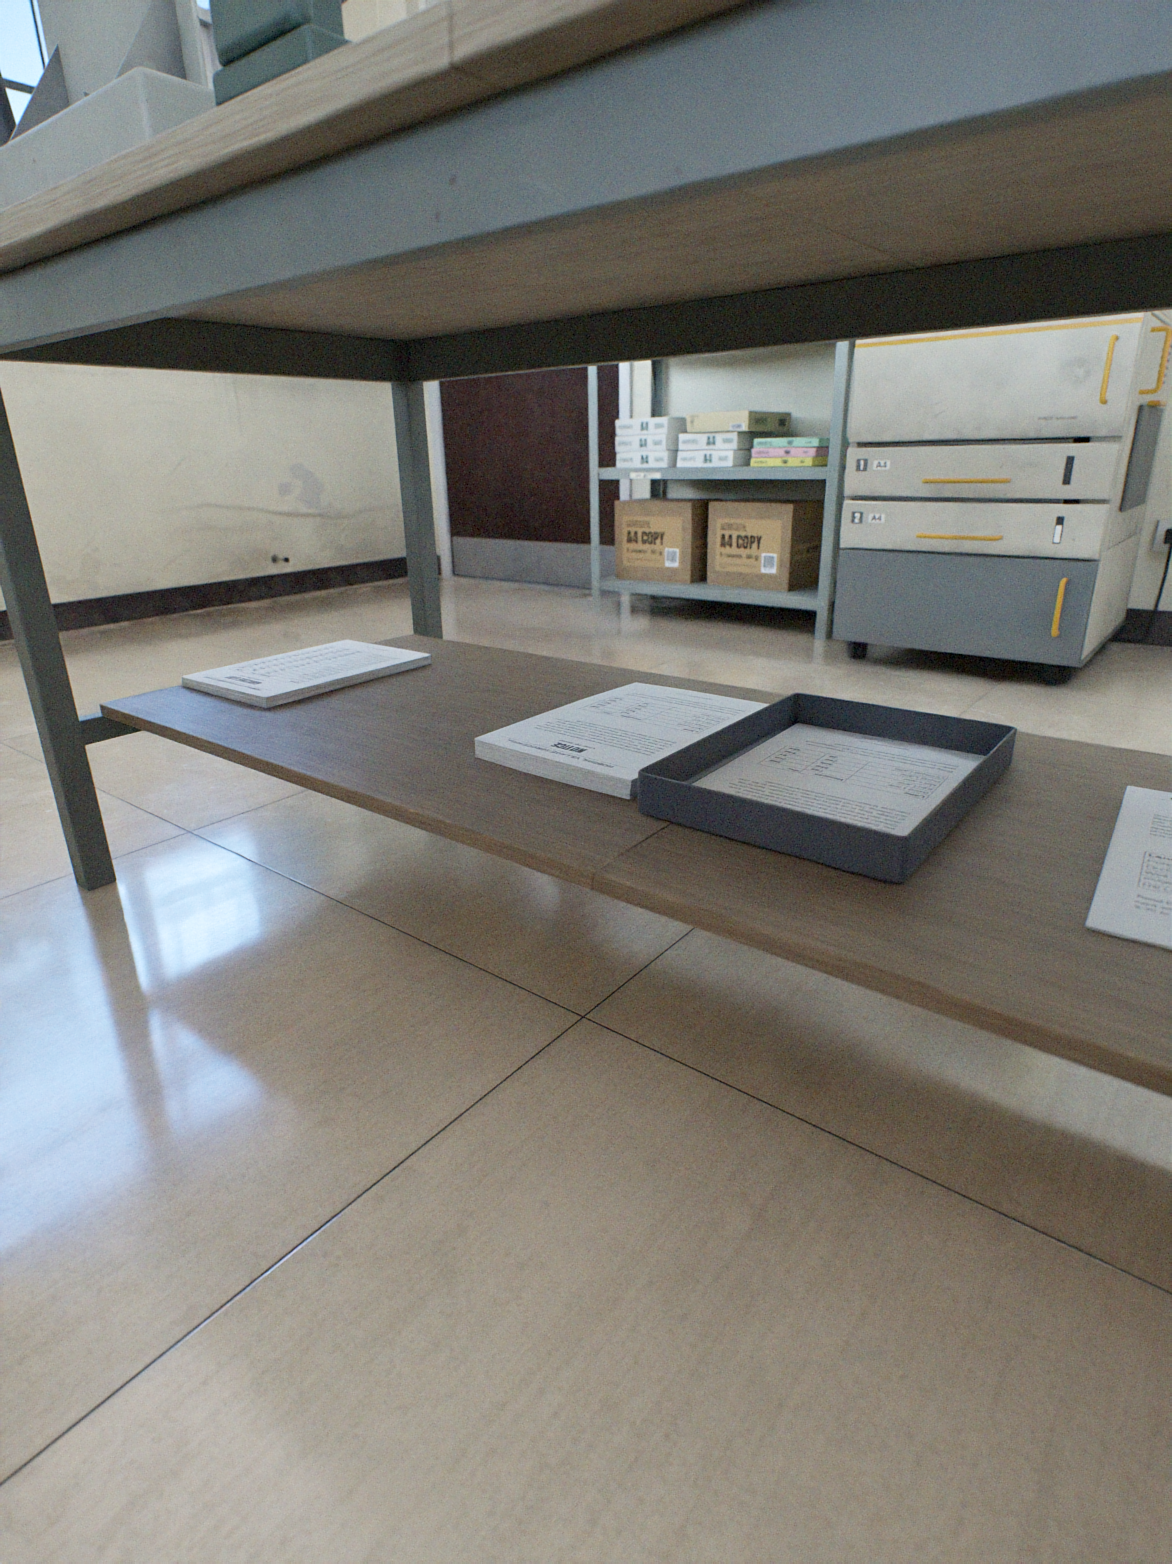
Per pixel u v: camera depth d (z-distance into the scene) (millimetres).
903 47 333
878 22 335
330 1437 517
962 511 2024
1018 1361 551
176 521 3261
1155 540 2364
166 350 1128
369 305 1069
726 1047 846
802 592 2729
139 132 743
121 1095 801
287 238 577
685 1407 529
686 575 2944
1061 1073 801
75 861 1179
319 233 557
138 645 2766
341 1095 795
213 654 2613
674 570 2965
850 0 339
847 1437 511
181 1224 664
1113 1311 581
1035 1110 758
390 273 885
